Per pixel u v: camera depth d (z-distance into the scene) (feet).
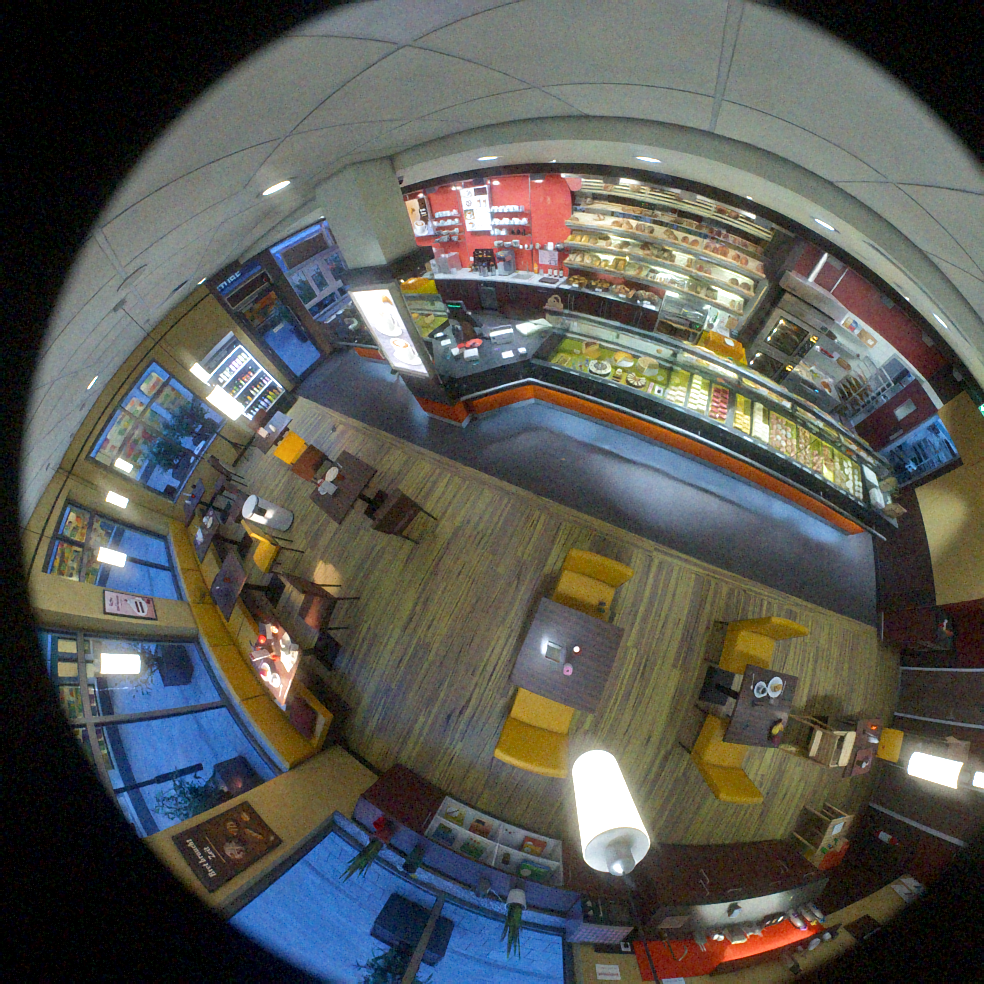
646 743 5.785
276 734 3.297
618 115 1.384
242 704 3.181
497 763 5.453
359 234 3.441
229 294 5.435
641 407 8.616
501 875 2.346
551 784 5.181
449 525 8.859
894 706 4.460
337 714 4.930
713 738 4.683
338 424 11.065
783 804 3.808
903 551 6.435
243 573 5.185
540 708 5.236
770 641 5.806
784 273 6.357
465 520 8.963
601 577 6.530
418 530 8.728
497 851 3.212
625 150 2.346
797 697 5.921
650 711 6.272
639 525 9.039
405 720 5.824
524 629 7.420
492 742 5.774
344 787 3.413
